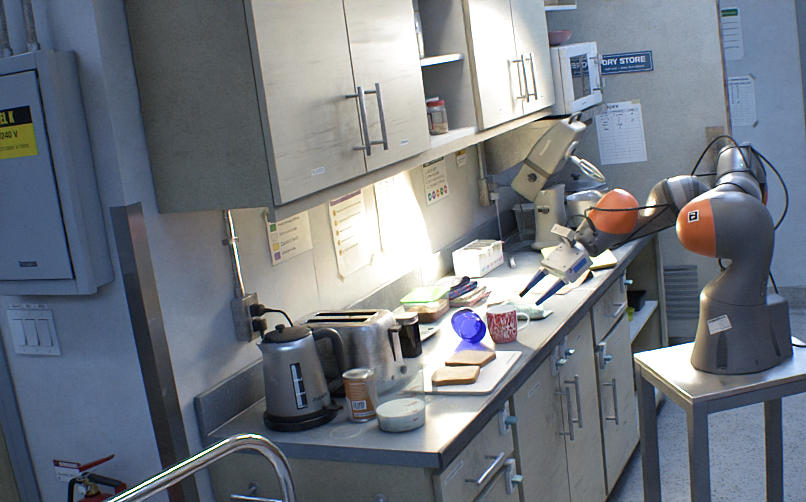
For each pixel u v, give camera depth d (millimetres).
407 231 3452
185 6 2117
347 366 2498
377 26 2560
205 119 2163
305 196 2258
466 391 2433
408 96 2712
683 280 4551
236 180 2167
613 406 3515
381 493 2206
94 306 2299
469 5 3131
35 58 2071
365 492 2223
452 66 3185
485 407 2346
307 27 2250
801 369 2410
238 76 2102
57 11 2143
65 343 2371
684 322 4599
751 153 2778
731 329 2450
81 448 2439
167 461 2318
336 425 2347
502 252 3955
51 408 2451
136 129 2223
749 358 2438
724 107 4293
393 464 2171
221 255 2500
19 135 2128
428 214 3615
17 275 2234
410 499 2177
